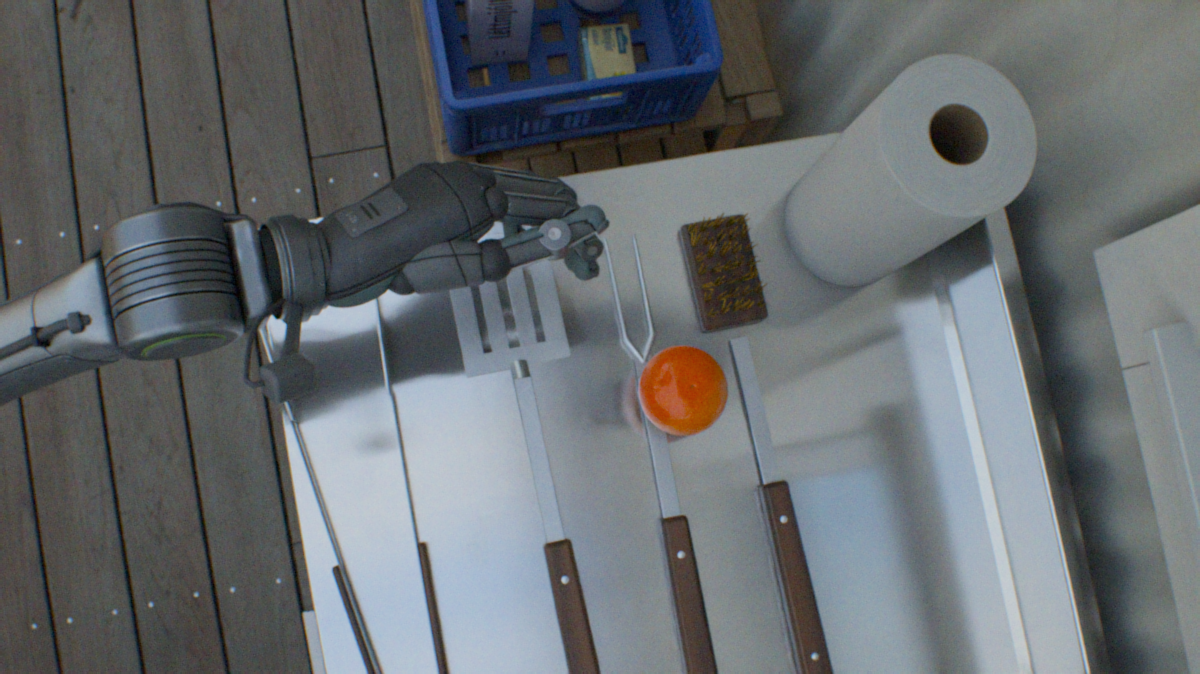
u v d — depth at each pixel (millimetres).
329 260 661
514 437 892
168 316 601
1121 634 859
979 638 911
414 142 1817
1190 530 670
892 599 907
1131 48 727
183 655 1665
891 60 1082
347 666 853
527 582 877
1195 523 663
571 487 892
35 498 1684
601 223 692
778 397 921
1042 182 884
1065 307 877
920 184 715
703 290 912
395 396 887
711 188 940
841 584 905
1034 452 841
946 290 943
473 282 682
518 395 884
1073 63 813
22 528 1663
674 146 1740
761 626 893
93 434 1695
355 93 1817
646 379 852
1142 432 747
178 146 1774
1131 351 744
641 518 894
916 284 948
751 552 900
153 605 1670
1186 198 697
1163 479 732
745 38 1371
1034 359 844
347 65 1823
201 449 1711
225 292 630
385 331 893
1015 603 912
